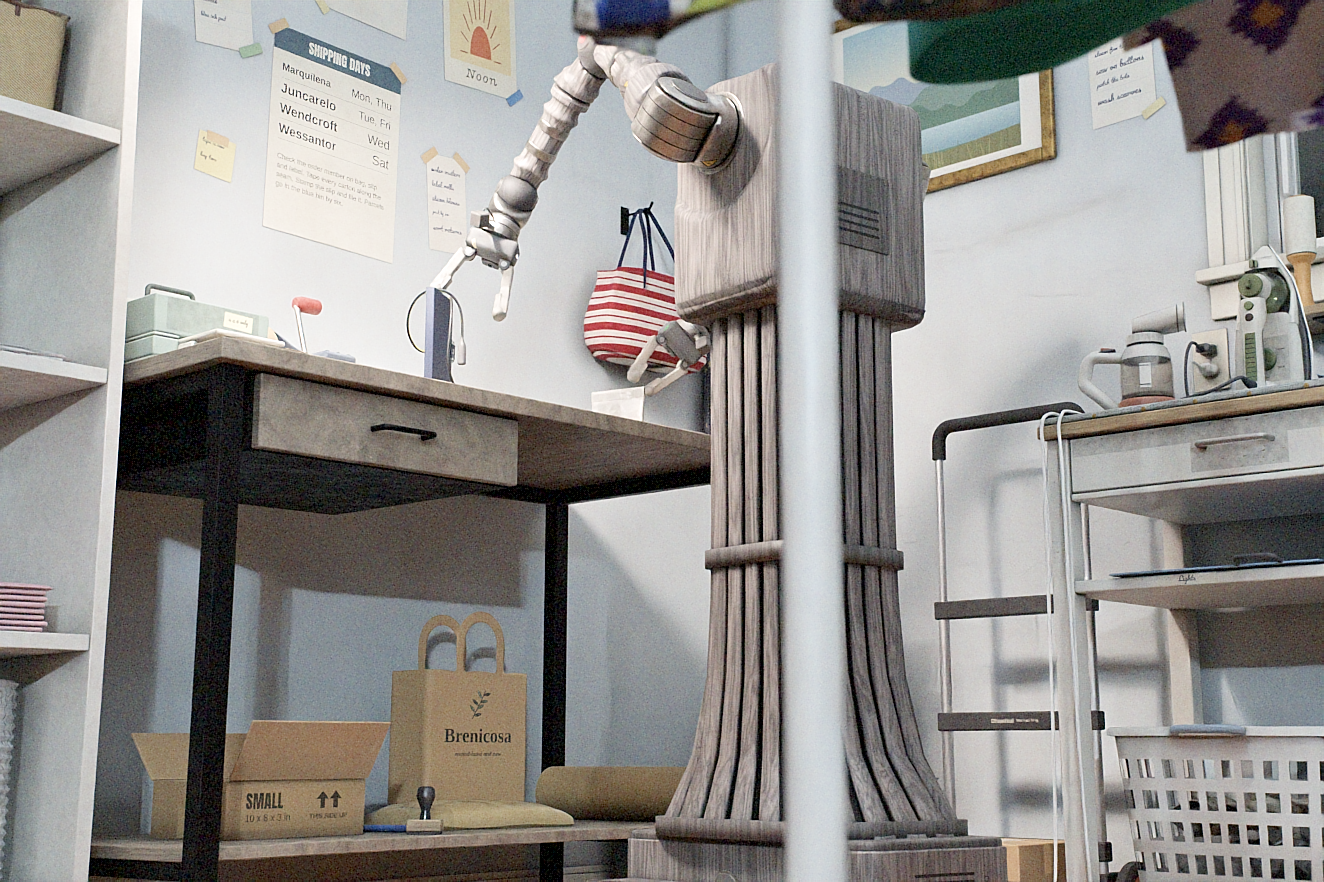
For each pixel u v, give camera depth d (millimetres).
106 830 2879
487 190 3680
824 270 774
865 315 2630
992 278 3707
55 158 2669
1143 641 3359
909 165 2721
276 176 3286
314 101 3374
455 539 3494
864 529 2565
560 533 3599
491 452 2802
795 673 742
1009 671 3549
